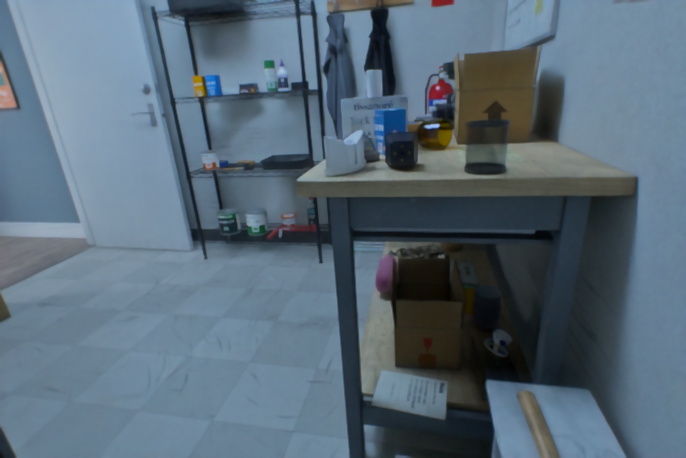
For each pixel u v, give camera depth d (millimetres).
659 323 590
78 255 2879
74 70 2493
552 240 809
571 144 952
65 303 2176
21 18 2482
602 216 782
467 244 2019
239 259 2619
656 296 598
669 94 573
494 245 1957
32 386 1533
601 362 778
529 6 1316
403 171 800
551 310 820
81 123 2630
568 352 953
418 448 1163
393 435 1212
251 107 2549
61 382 1545
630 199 677
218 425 1292
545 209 756
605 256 767
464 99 1059
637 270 652
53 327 1942
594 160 786
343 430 1242
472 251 1930
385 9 2120
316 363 1559
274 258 2599
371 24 2222
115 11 2281
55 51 2475
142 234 2860
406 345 1127
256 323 1863
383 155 1011
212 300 2104
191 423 1307
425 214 810
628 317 679
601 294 782
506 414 672
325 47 2319
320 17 2264
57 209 3214
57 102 2615
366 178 758
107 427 1313
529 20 1314
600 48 801
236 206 2849
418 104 2328
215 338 1766
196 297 2148
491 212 780
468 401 1019
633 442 657
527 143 1053
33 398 1468
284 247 2777
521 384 736
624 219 697
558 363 863
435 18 2145
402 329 1109
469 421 988
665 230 578
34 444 1265
